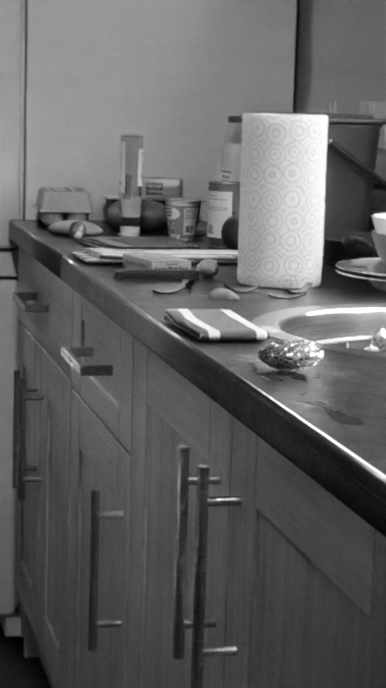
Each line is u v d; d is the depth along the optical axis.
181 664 1.791
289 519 1.359
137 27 3.183
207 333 1.649
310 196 2.132
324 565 1.265
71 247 2.627
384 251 2.133
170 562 1.843
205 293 2.065
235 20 3.226
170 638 1.846
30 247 2.844
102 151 3.207
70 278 2.396
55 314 2.689
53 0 3.136
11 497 3.278
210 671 1.639
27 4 3.129
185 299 1.998
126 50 3.185
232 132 3.262
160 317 1.830
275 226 2.128
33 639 3.296
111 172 3.218
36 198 3.191
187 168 3.252
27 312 3.048
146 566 1.978
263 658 1.459
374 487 1.091
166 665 1.869
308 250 2.144
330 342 1.905
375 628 1.150
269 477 1.418
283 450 1.304
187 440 1.732
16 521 3.246
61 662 2.655
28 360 3.039
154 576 1.932
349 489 1.142
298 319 1.882
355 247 2.218
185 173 3.253
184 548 1.592
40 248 2.716
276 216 2.125
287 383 1.429
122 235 2.813
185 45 3.211
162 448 1.880
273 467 1.405
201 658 1.525
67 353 2.293
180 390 1.764
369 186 2.625
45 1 3.133
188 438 1.728
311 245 2.146
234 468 1.537
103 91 3.188
